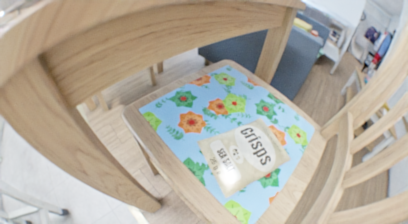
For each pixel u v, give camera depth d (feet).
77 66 0.359
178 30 0.552
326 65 5.738
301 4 0.926
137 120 1.163
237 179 0.831
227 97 1.362
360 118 0.673
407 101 0.202
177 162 0.976
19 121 0.227
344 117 0.866
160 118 1.177
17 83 0.185
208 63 4.281
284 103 1.373
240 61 3.183
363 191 1.939
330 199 0.454
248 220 0.745
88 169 0.553
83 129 0.461
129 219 1.849
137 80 3.781
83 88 0.418
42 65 0.238
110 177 0.710
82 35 0.313
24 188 1.618
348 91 3.695
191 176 0.923
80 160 0.493
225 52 3.347
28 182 1.740
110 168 0.669
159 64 3.772
